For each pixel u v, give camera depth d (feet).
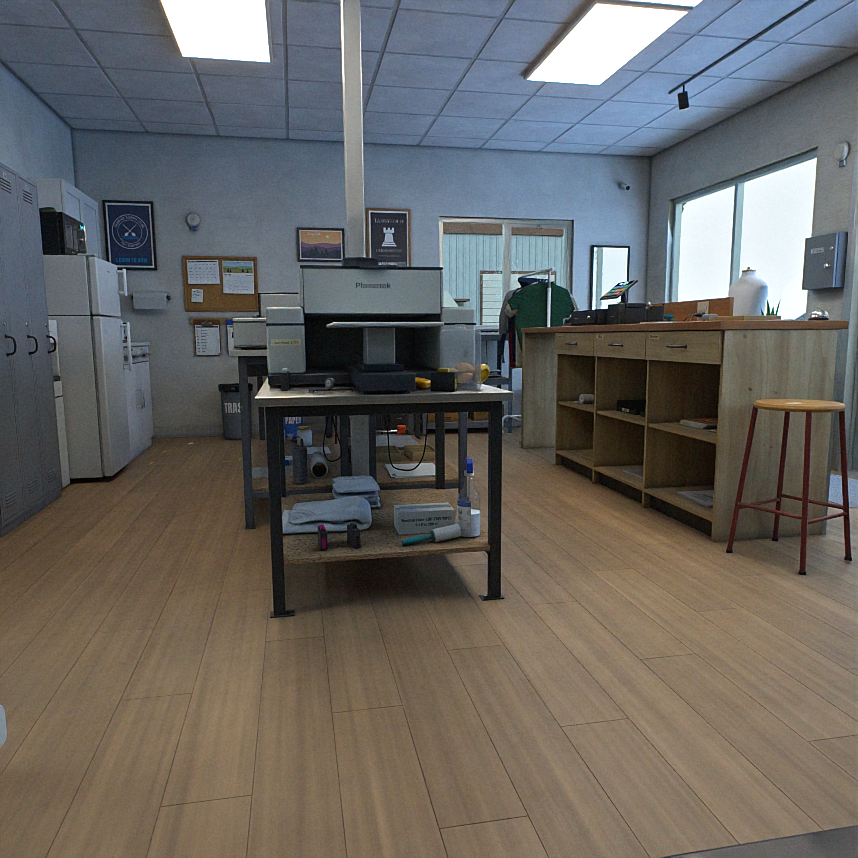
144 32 13.729
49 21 13.229
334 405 7.578
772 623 7.542
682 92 16.619
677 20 13.126
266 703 5.954
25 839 4.355
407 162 22.004
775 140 17.532
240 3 12.346
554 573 9.163
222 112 18.648
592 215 23.433
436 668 6.564
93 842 4.326
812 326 10.297
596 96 17.558
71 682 6.336
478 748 5.289
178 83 16.499
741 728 5.537
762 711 5.785
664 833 4.377
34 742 5.399
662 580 8.880
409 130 20.375
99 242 18.916
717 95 17.533
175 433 21.775
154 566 9.530
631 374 14.526
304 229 21.629
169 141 20.581
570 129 20.364
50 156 18.223
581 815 4.545
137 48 14.488
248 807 4.640
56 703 5.973
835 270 15.416
